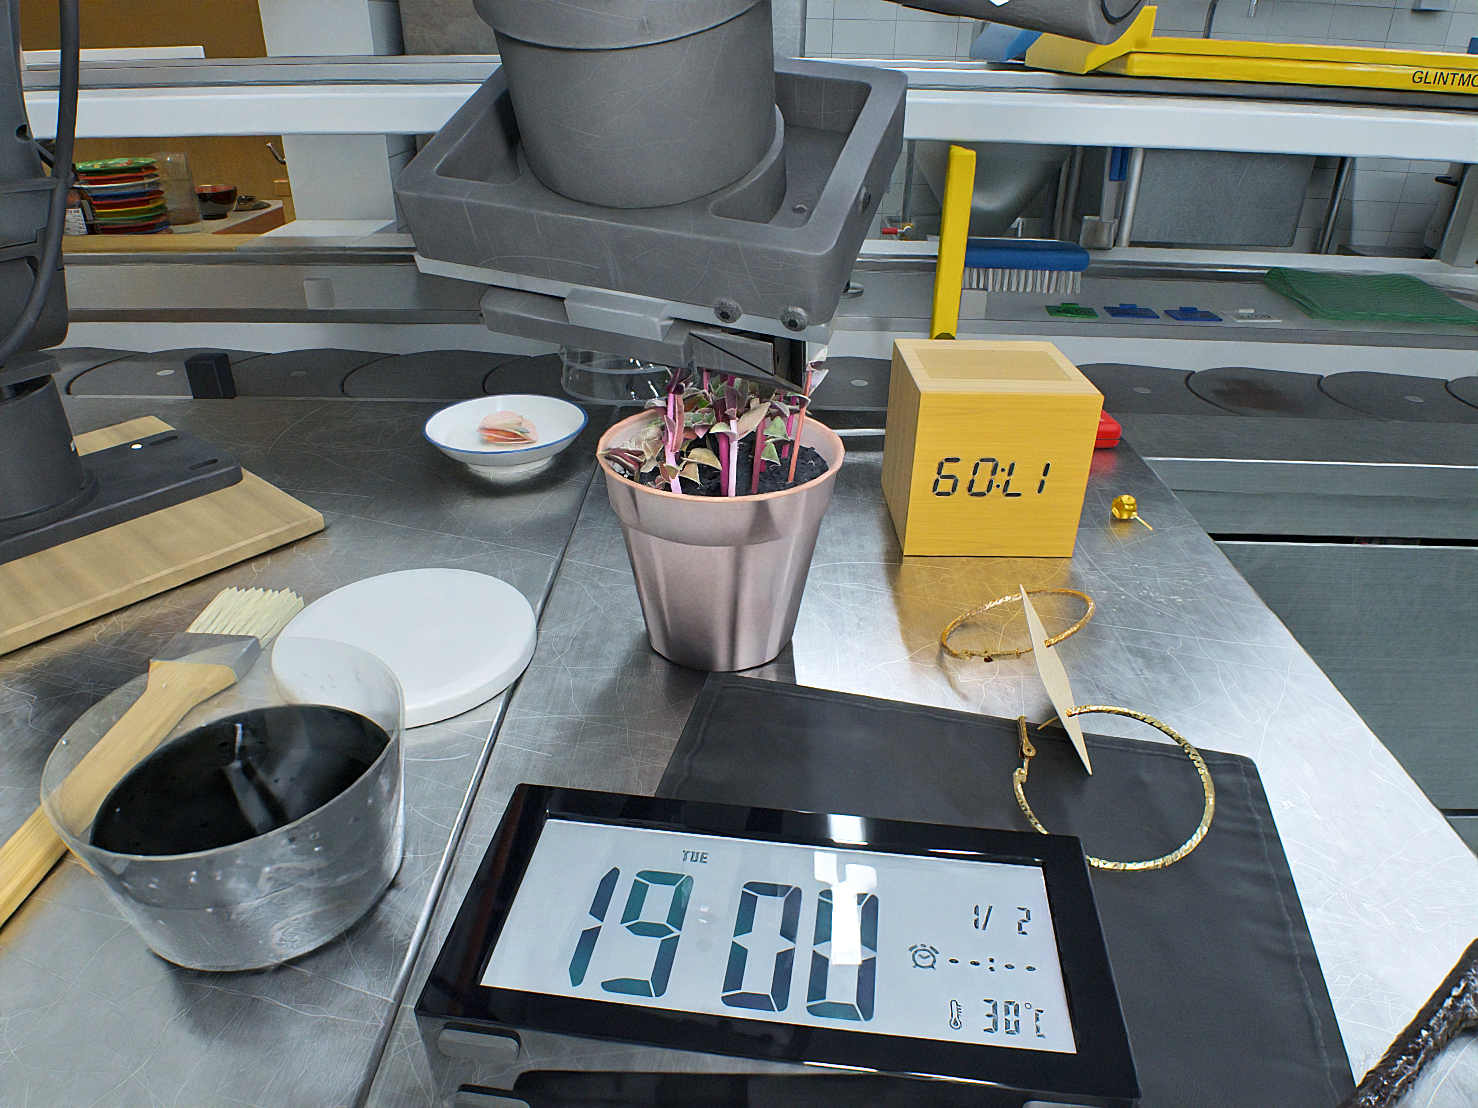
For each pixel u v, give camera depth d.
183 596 0.401
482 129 0.223
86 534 0.427
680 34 0.166
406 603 0.380
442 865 0.275
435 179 0.207
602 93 0.175
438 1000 0.193
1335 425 0.694
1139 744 0.324
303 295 0.917
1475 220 1.189
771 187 0.206
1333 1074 0.219
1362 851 0.282
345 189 1.351
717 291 0.199
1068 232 2.926
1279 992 0.239
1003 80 0.727
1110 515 0.480
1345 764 0.317
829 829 0.237
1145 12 0.636
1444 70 0.647
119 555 0.411
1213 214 2.625
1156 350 0.871
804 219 0.212
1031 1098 0.180
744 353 0.211
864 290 0.953
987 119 0.593
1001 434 0.412
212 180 3.247
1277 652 0.375
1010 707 0.343
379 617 0.371
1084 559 0.440
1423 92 0.721
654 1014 0.192
